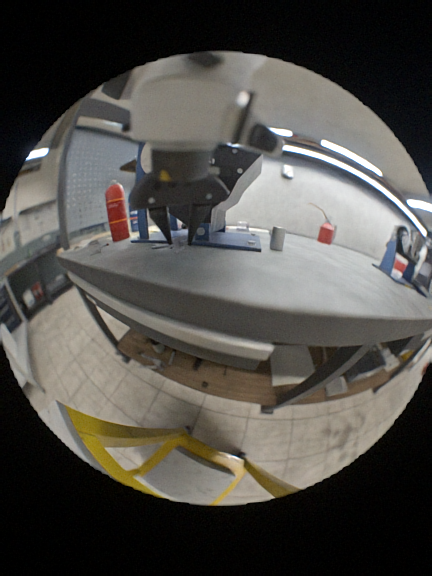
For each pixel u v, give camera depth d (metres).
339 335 0.087
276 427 0.387
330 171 0.365
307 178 0.437
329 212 0.475
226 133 0.051
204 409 0.531
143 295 0.133
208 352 0.199
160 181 0.092
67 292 1.337
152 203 0.111
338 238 0.514
